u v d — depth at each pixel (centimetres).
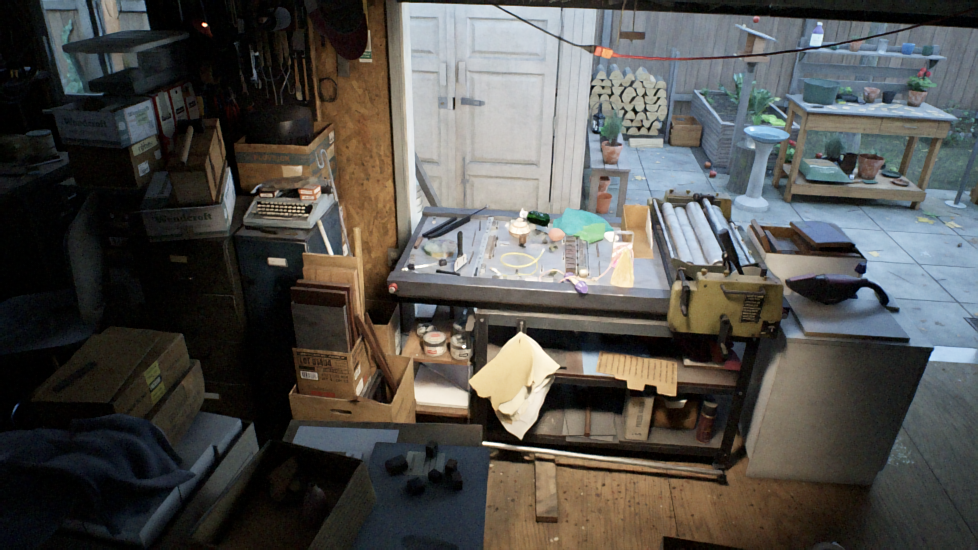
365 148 332.1
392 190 341.6
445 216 310.3
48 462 111.9
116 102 275.2
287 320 271.5
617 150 497.3
